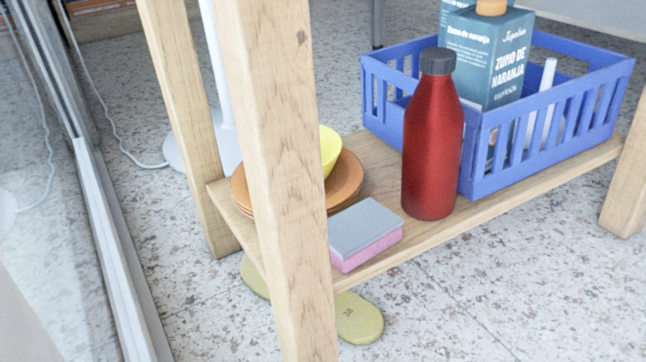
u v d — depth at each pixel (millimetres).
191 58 588
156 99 1306
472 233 774
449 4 662
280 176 338
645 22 866
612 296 651
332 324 456
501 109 532
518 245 744
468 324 630
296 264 390
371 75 699
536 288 672
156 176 984
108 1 1758
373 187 647
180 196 919
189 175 680
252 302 688
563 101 585
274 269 401
